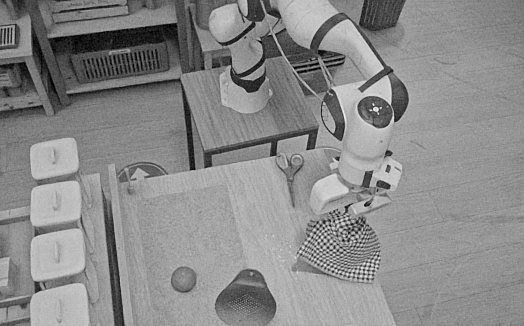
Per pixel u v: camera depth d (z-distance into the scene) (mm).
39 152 1347
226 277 1391
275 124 1828
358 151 1032
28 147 2742
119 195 1456
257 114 1852
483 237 2543
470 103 3084
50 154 1345
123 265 1300
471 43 3412
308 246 1307
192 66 3141
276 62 2018
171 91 3031
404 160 2806
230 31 1573
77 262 1167
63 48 3057
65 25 2605
